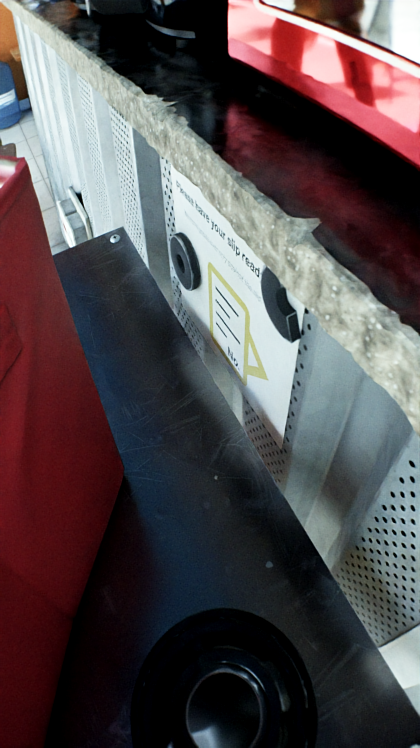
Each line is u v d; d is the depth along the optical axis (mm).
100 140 706
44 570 257
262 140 303
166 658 278
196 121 323
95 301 544
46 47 944
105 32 535
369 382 338
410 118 235
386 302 200
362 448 380
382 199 257
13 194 178
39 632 252
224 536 368
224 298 453
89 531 325
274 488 396
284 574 348
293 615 327
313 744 245
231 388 632
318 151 294
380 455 352
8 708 207
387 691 287
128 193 648
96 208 985
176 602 333
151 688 265
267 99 355
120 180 664
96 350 495
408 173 280
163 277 706
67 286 562
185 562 354
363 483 397
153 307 538
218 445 423
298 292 252
